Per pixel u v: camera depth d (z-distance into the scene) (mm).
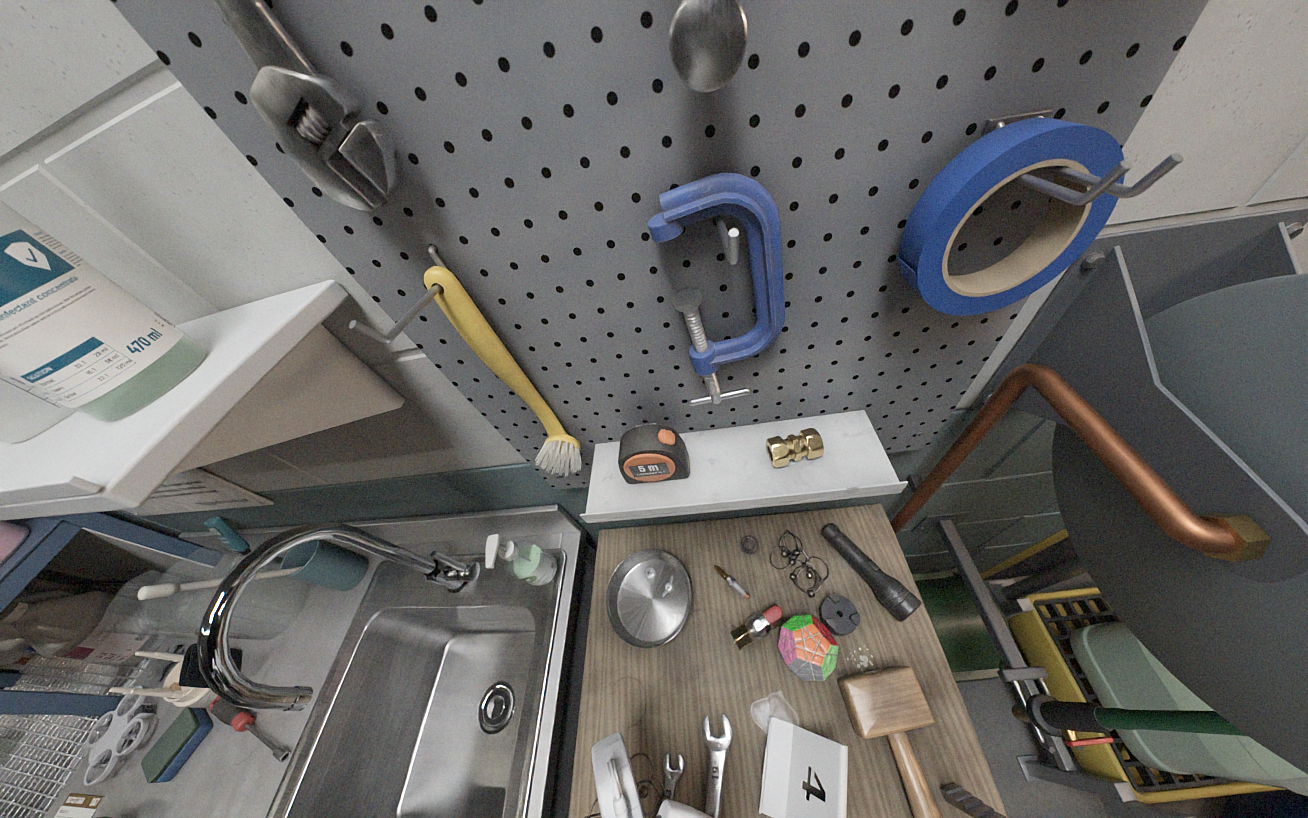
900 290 265
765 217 202
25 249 150
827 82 171
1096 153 163
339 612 666
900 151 194
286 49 141
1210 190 223
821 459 351
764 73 169
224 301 290
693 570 610
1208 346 217
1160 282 276
